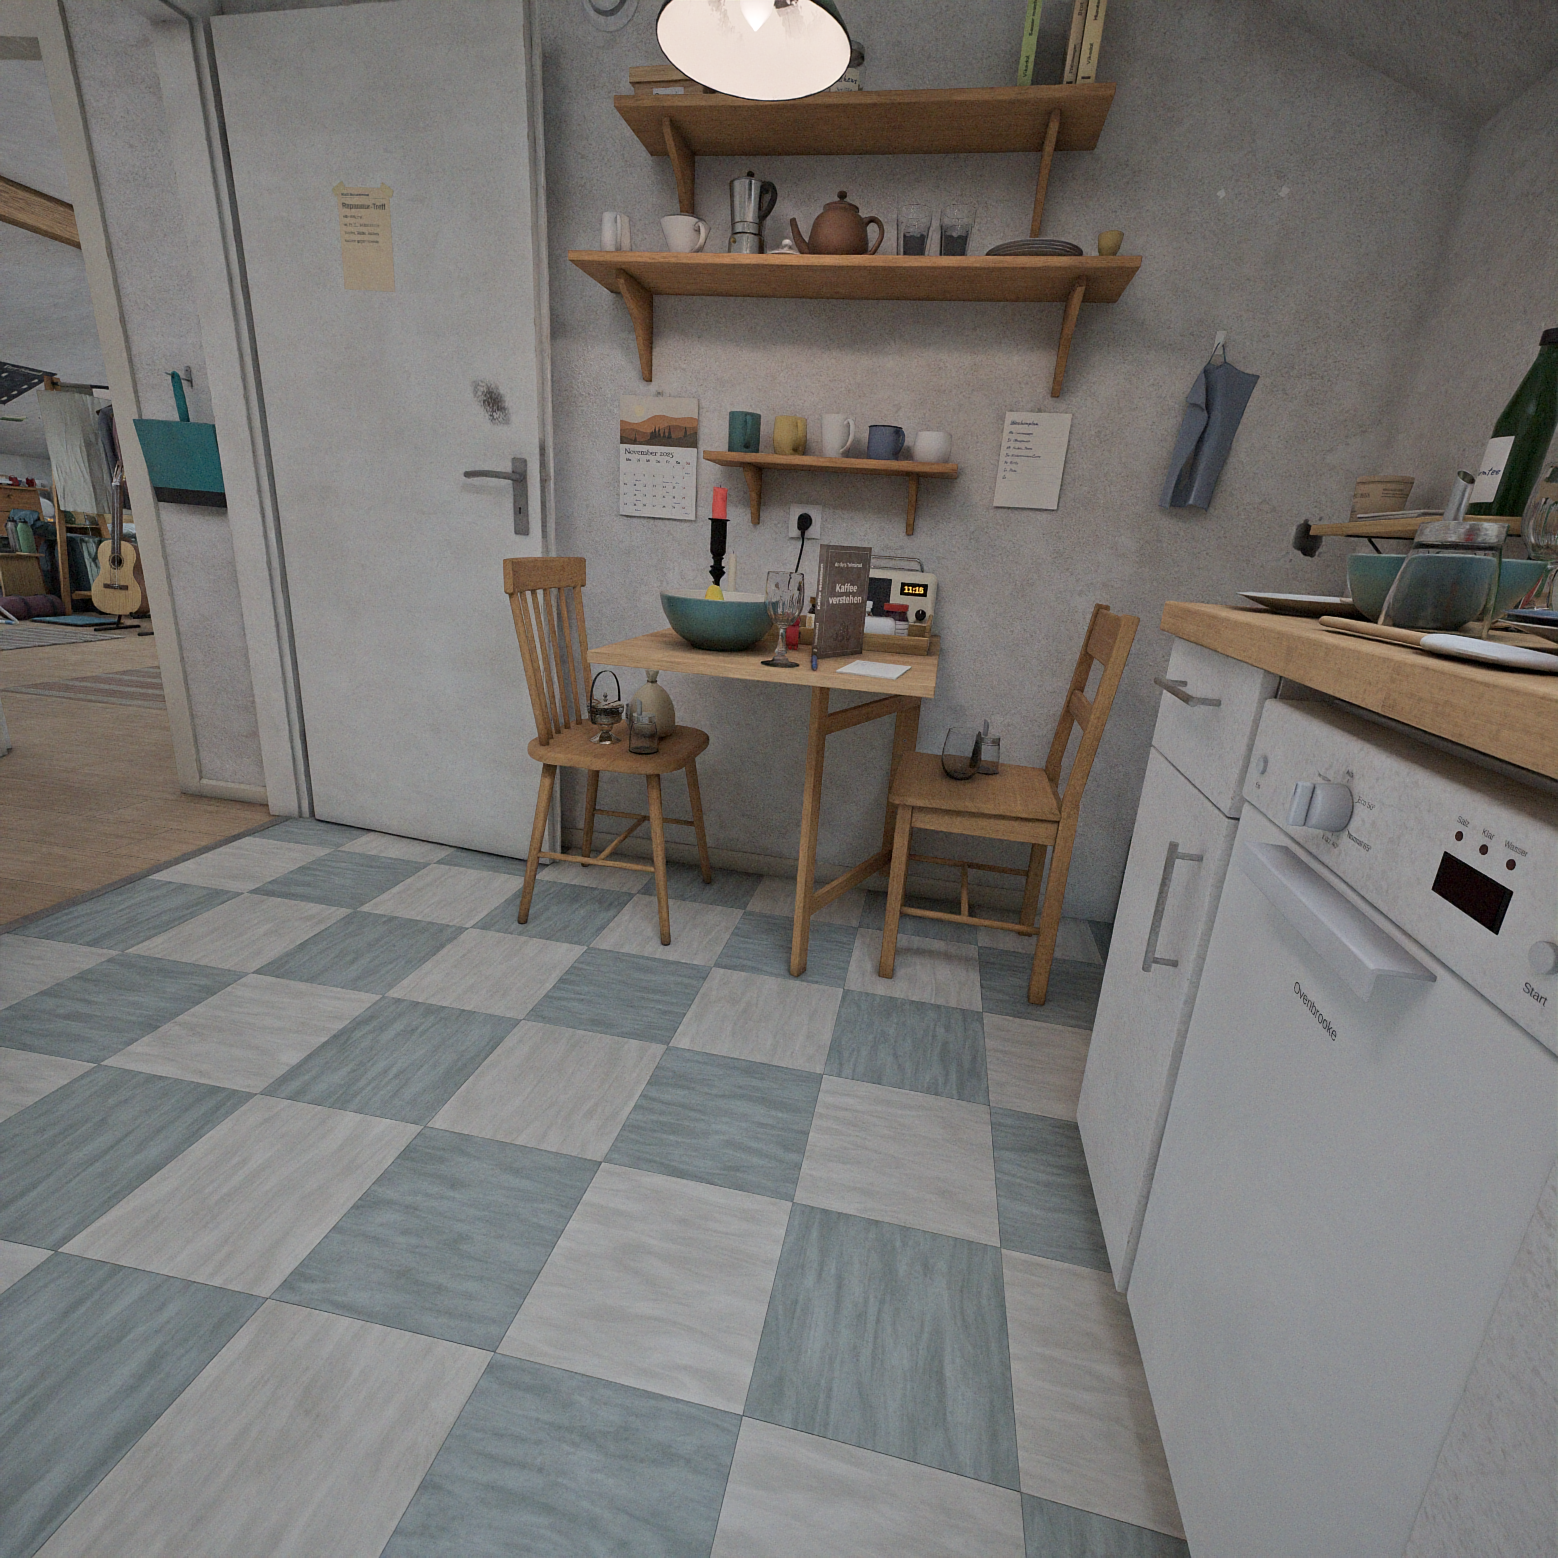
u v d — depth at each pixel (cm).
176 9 191.4
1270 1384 62.2
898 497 199.9
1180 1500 76.3
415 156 186.9
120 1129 126.5
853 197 184.4
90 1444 86.0
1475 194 159.8
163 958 172.5
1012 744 211.3
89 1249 106.9
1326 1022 59.5
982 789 176.9
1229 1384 68.8
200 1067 140.7
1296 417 179.8
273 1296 101.8
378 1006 160.3
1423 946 50.3
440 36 178.5
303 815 252.7
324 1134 127.4
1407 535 149.7
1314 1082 60.2
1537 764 38.8
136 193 216.1
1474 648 47.7
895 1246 114.1
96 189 216.9
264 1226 111.2
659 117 172.3
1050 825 166.3
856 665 144.6
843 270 170.1
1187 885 89.4
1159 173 172.7
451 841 237.2
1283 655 67.5
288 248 202.3
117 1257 106.0
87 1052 142.9
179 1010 155.6
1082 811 212.6
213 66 198.2
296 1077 139.5
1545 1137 39.5
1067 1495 86.7
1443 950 47.3
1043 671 204.7
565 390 208.5
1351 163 166.6
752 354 197.4
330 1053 146.0
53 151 390.1
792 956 179.8
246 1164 121.1
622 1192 119.9
